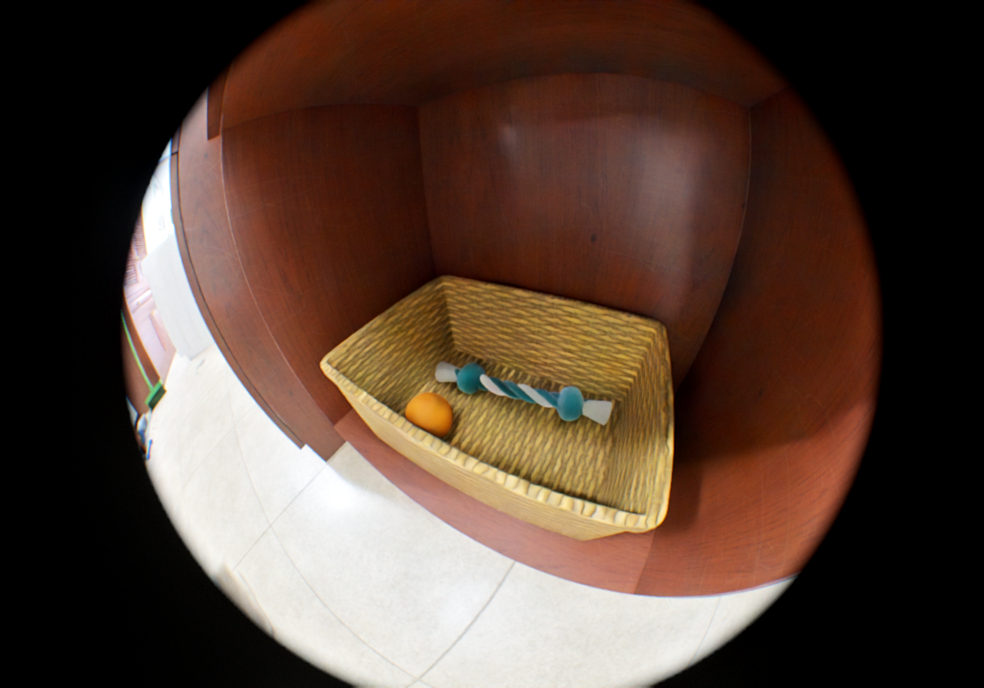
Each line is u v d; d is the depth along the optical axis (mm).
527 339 361
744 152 116
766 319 118
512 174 283
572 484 244
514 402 352
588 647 117
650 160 192
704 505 121
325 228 235
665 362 202
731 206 163
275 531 227
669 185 196
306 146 161
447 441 299
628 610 165
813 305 57
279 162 141
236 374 219
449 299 394
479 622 182
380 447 291
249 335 238
